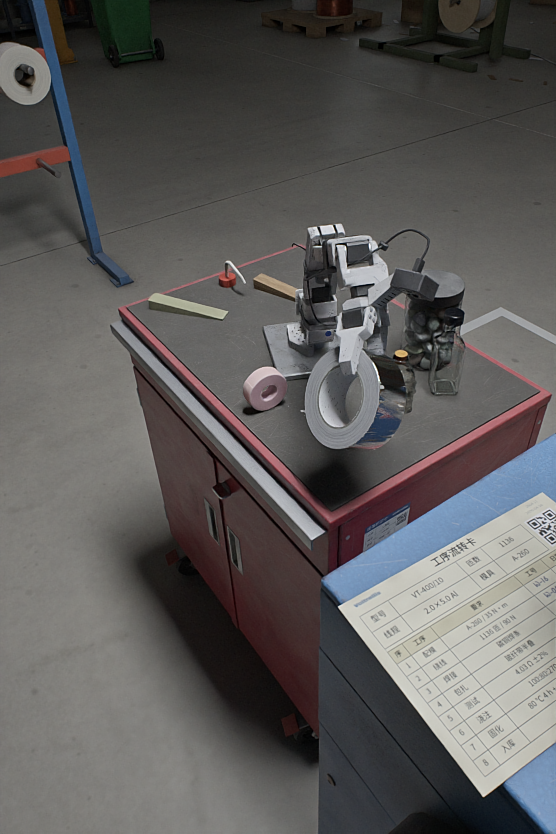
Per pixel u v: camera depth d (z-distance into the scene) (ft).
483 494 1.799
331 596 1.591
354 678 1.686
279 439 3.260
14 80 8.383
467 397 3.453
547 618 1.496
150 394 4.526
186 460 4.430
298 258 4.736
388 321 2.746
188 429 4.097
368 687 1.628
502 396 3.448
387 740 1.666
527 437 3.600
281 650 4.345
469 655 1.435
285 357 3.731
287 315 4.147
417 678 1.400
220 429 3.474
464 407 3.392
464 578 1.588
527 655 1.430
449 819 1.531
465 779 1.369
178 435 4.346
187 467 4.481
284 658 4.362
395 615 1.518
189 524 5.111
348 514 2.902
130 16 21.189
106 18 21.047
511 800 1.236
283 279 4.507
